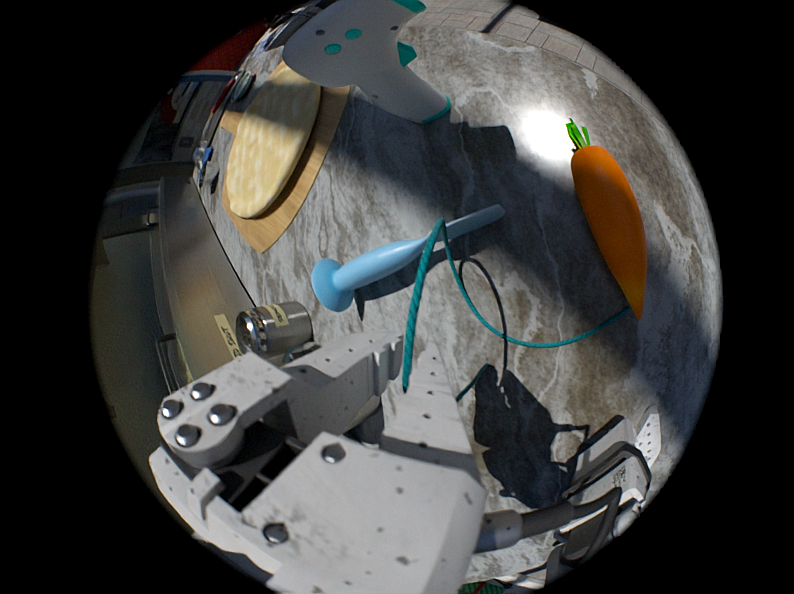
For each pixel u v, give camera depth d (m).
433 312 0.237
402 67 0.137
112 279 0.458
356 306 0.284
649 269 0.134
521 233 0.188
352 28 0.081
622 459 0.092
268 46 0.774
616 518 0.054
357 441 0.310
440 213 0.221
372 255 0.215
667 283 0.124
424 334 0.244
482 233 0.204
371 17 0.075
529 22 0.646
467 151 0.199
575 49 0.588
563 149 0.156
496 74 0.167
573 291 0.172
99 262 0.404
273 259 0.365
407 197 0.236
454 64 0.185
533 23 0.635
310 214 0.309
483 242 0.205
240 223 0.399
